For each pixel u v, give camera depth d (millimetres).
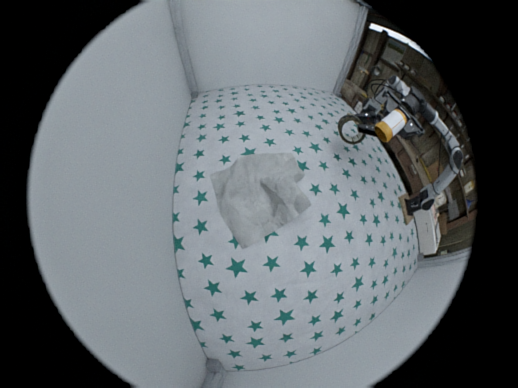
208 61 417
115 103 99
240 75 551
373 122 270
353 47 231
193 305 236
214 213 331
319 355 144
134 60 86
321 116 507
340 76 509
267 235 311
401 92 130
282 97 561
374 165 408
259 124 459
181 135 445
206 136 435
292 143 423
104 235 96
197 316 223
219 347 182
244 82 604
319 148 419
